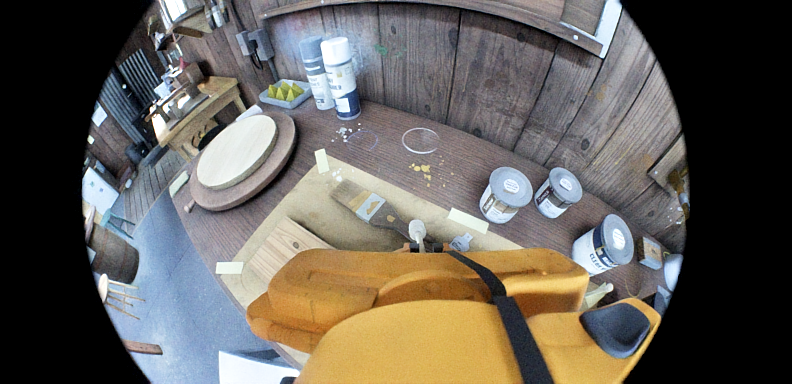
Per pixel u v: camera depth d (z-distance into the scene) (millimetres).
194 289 1062
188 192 449
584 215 341
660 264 205
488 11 237
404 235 348
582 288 69
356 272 122
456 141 474
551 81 284
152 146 2093
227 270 327
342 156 467
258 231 373
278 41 567
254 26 546
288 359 244
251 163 397
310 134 521
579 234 320
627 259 186
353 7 369
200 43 827
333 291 99
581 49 201
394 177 425
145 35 1284
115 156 1700
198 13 526
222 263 335
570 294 70
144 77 1699
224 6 428
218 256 343
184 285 1071
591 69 212
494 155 445
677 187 147
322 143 497
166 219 1420
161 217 1437
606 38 153
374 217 362
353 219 378
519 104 364
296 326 86
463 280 87
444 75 416
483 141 471
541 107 336
